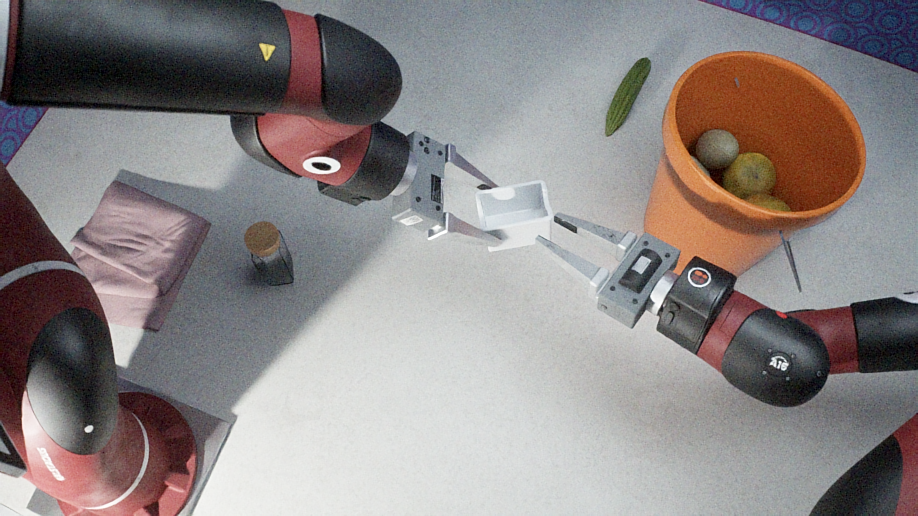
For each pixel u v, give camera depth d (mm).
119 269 1015
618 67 1221
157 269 1003
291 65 477
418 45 1235
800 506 887
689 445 925
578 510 886
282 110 499
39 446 610
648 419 941
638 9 1288
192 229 1026
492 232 821
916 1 1117
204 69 431
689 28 1270
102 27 379
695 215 867
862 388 962
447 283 1028
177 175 1106
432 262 1042
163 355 970
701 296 675
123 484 764
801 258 1055
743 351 669
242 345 979
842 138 855
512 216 877
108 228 1045
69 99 395
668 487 900
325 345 982
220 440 908
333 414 938
